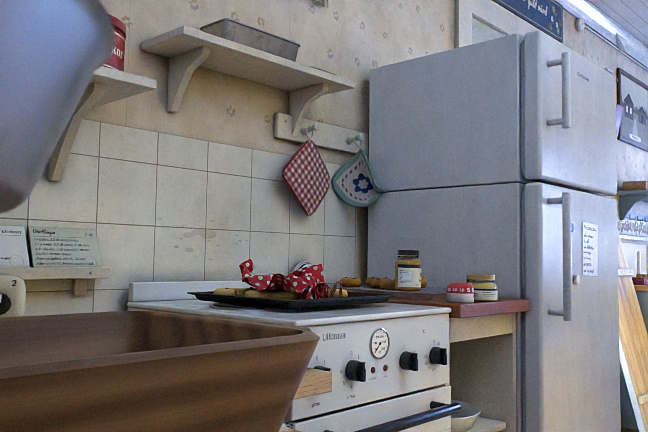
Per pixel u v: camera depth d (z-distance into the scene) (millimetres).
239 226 1760
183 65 1570
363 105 2186
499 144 1805
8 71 138
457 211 1885
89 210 1444
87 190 1443
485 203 1824
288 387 501
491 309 1557
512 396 1707
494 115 1821
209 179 1691
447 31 2596
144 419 410
